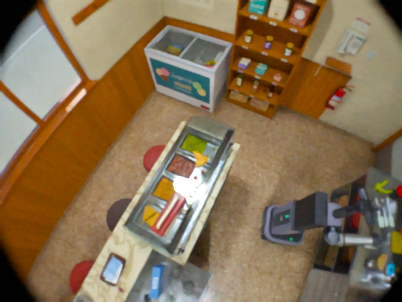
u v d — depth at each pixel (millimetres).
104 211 2410
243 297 2029
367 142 2797
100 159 2622
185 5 2316
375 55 1789
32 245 1959
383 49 1692
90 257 2176
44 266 2097
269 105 3017
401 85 1867
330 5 1636
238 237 2300
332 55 2038
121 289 1164
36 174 1758
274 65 2494
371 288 1284
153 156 1901
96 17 1683
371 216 1041
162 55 2405
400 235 1430
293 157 2738
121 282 1182
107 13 1770
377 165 2616
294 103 2882
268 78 2425
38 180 1804
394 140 2424
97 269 1209
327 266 2027
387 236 1451
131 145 2803
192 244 1290
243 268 2158
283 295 2030
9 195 1519
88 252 2199
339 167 2677
